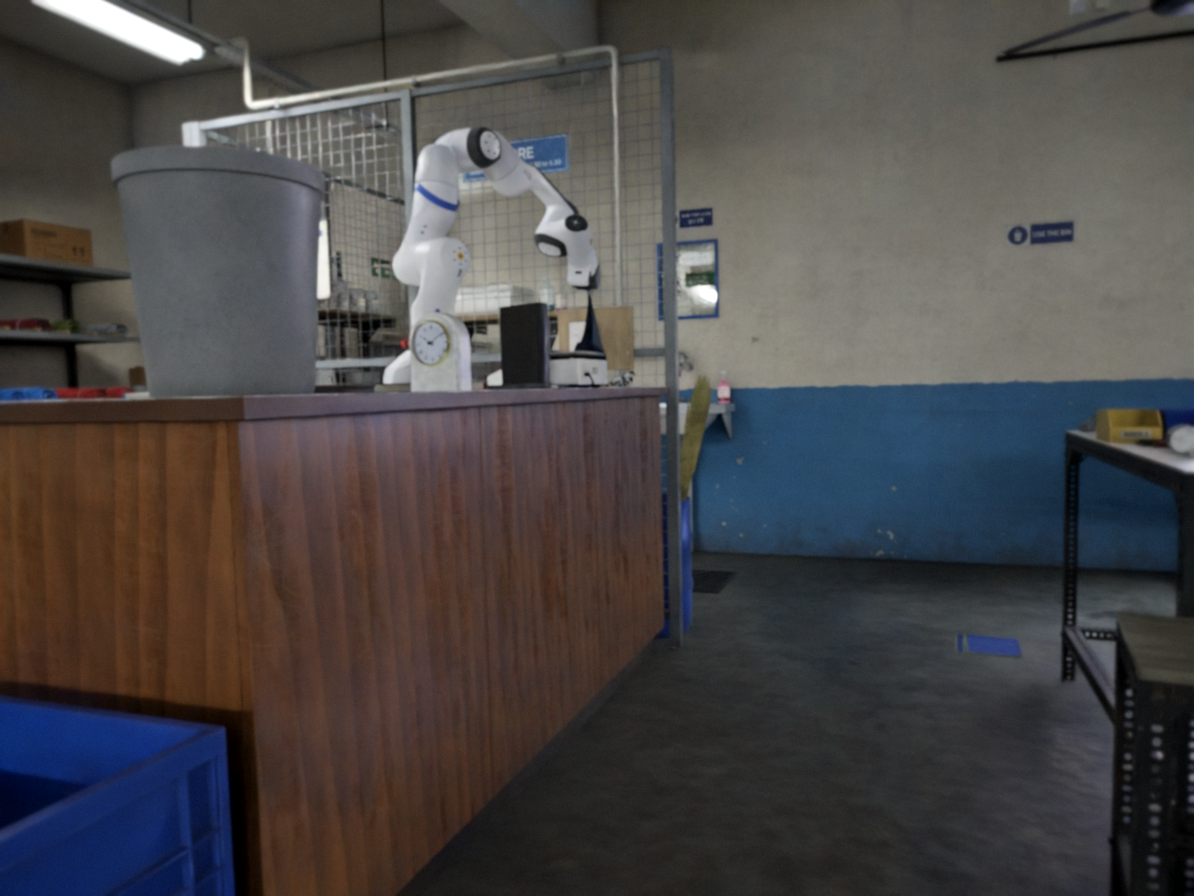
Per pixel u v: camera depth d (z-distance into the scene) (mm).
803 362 4544
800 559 4526
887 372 4407
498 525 1786
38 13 4779
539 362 2431
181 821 974
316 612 1240
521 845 1752
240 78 5606
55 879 834
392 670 1423
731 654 2960
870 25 4303
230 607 1121
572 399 2091
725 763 2110
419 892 1579
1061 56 4035
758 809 1878
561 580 2109
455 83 3167
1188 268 3932
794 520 4626
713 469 4754
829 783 1992
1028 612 3402
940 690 2571
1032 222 4130
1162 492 4038
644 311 4814
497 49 4986
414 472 1483
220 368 1155
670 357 2969
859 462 4489
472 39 5034
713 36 4567
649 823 1829
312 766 1233
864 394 4453
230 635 1125
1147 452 1789
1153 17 3901
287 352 1206
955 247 4253
